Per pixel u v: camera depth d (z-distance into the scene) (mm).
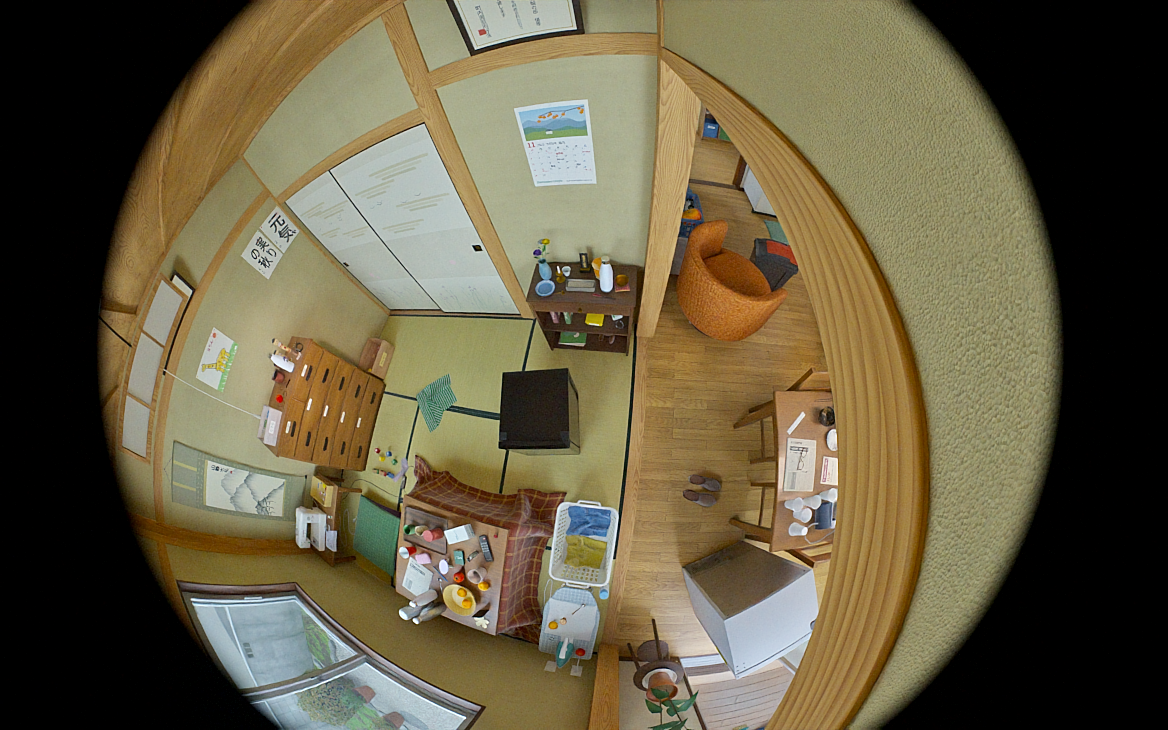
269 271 1150
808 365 1924
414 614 922
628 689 783
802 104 86
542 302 1595
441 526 1376
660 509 1656
